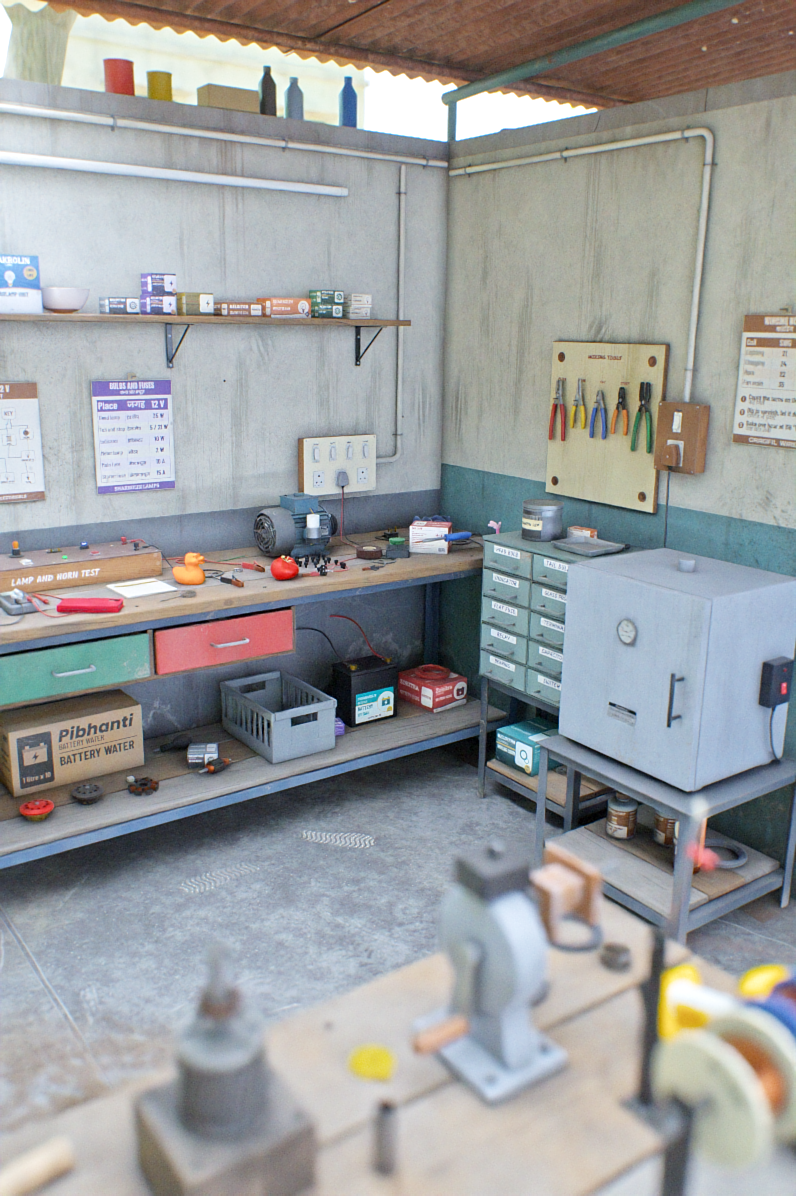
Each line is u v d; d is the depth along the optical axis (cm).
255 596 292.8
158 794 301.4
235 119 319.8
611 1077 111.5
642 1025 105.6
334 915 280.9
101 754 311.9
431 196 368.0
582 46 315.6
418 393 383.3
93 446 315.8
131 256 310.1
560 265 331.9
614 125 306.5
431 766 376.4
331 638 384.2
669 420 298.7
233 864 306.4
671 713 253.2
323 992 248.5
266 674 355.0
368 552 334.4
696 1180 98.2
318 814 338.4
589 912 115.4
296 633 374.5
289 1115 95.0
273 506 357.5
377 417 374.9
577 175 320.9
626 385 313.8
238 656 295.7
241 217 327.9
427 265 373.3
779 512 279.1
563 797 321.5
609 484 325.0
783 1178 98.6
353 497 376.3
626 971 129.9
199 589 295.3
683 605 250.6
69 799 297.4
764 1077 80.4
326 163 341.1
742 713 264.4
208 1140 92.0
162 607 276.8
